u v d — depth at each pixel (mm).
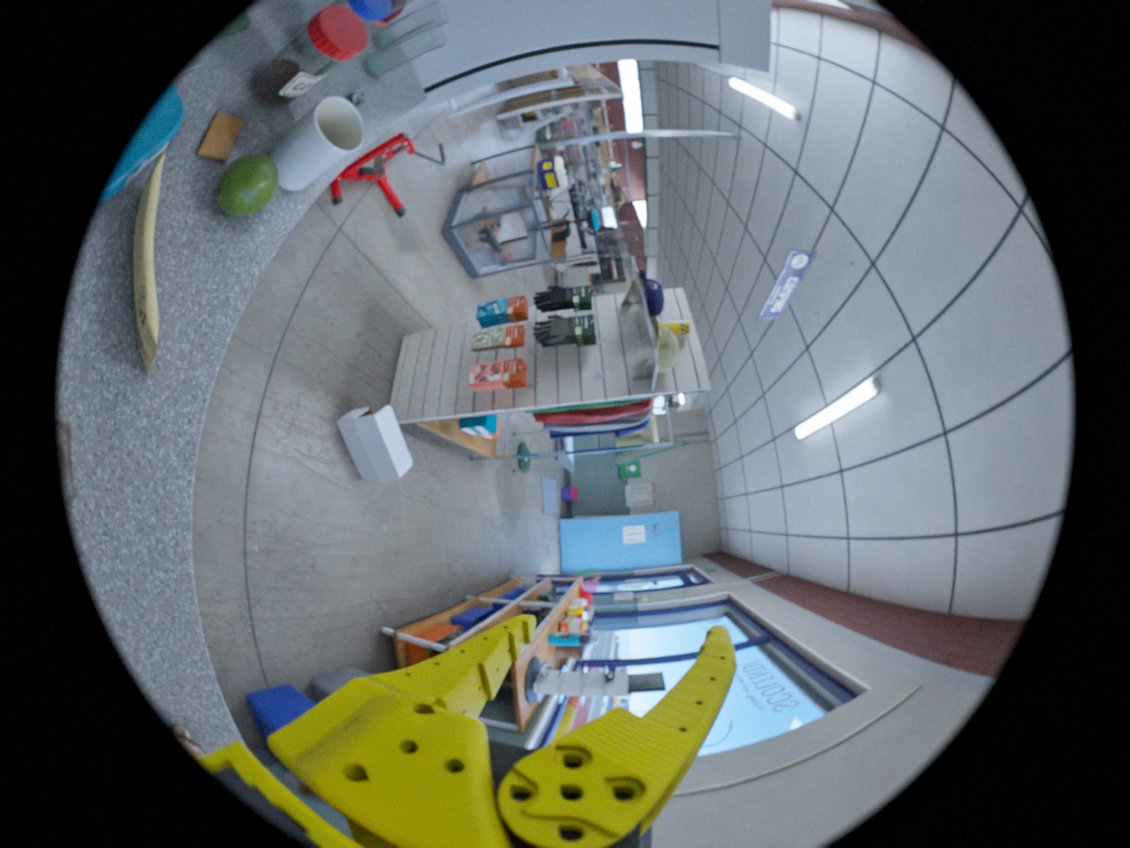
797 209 1753
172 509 70
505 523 2902
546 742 760
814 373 2154
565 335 1190
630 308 1356
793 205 1785
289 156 131
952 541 493
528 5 207
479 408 1331
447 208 2162
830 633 994
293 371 871
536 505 4034
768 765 297
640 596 3018
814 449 2230
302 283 884
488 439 2279
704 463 5817
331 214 973
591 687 912
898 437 1115
